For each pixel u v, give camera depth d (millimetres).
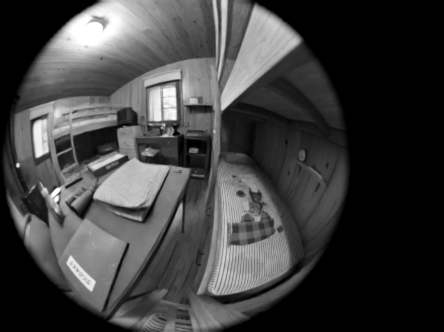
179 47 746
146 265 102
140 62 1027
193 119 1667
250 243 241
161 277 284
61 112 633
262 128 1026
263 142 1037
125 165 458
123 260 94
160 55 943
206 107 1509
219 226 512
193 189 1439
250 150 1451
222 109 636
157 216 244
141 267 90
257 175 876
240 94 224
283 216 256
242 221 412
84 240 85
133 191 325
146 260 112
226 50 172
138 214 228
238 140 1522
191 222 889
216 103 713
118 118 1705
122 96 1905
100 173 444
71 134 776
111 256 87
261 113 492
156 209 271
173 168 542
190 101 1435
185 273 330
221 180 904
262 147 1076
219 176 991
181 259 476
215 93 677
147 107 1822
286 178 460
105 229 163
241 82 179
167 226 220
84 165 1304
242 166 1156
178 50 837
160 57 1010
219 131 800
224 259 220
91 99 1425
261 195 572
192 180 1677
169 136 1520
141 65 1143
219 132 803
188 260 461
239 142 1527
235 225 398
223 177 929
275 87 89
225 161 1230
